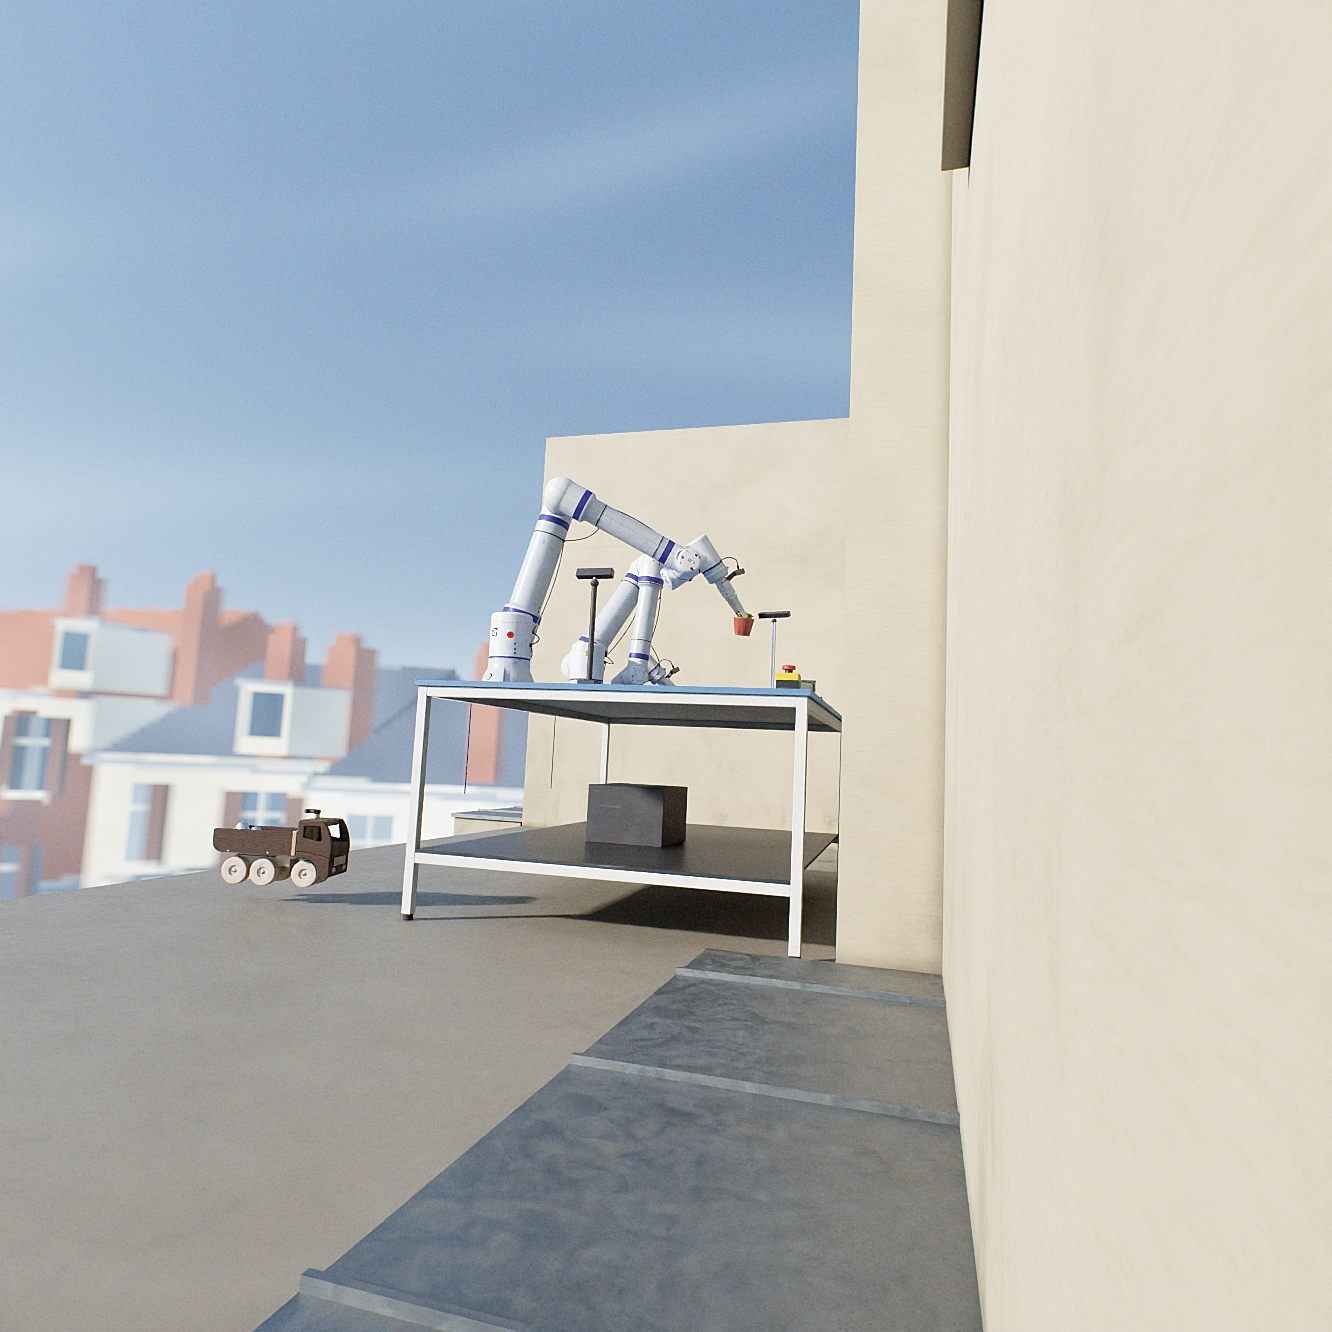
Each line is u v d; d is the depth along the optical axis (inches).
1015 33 26.88
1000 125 31.95
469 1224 36.30
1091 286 13.86
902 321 93.37
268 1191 42.64
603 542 258.83
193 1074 56.87
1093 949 12.88
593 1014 74.18
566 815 252.26
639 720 180.63
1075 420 15.13
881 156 96.17
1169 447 9.32
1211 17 8.15
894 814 87.80
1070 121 16.17
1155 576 9.79
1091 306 13.83
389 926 105.96
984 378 38.34
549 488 133.59
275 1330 29.22
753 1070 56.01
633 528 134.65
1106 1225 11.73
